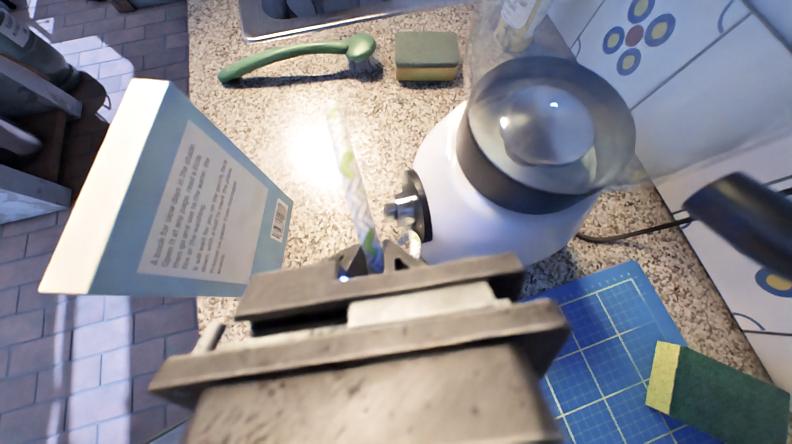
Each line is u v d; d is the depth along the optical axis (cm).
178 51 160.8
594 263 30.5
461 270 7.1
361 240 11.4
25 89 124.1
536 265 30.4
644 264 30.4
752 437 22.4
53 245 123.8
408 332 6.0
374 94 37.8
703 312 28.8
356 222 11.1
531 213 16.2
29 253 122.6
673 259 30.6
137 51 161.0
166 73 155.5
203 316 28.7
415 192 20.7
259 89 38.1
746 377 23.7
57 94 136.2
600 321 28.3
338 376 5.8
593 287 29.4
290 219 32.0
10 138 117.8
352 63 37.6
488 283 7.1
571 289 29.3
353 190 10.9
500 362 5.5
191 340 111.5
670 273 30.1
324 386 5.7
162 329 112.7
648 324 28.2
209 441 5.2
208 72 39.0
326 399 5.5
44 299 116.3
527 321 5.7
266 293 7.6
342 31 41.6
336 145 11.3
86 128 143.7
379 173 33.9
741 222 7.6
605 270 29.9
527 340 5.9
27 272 119.9
